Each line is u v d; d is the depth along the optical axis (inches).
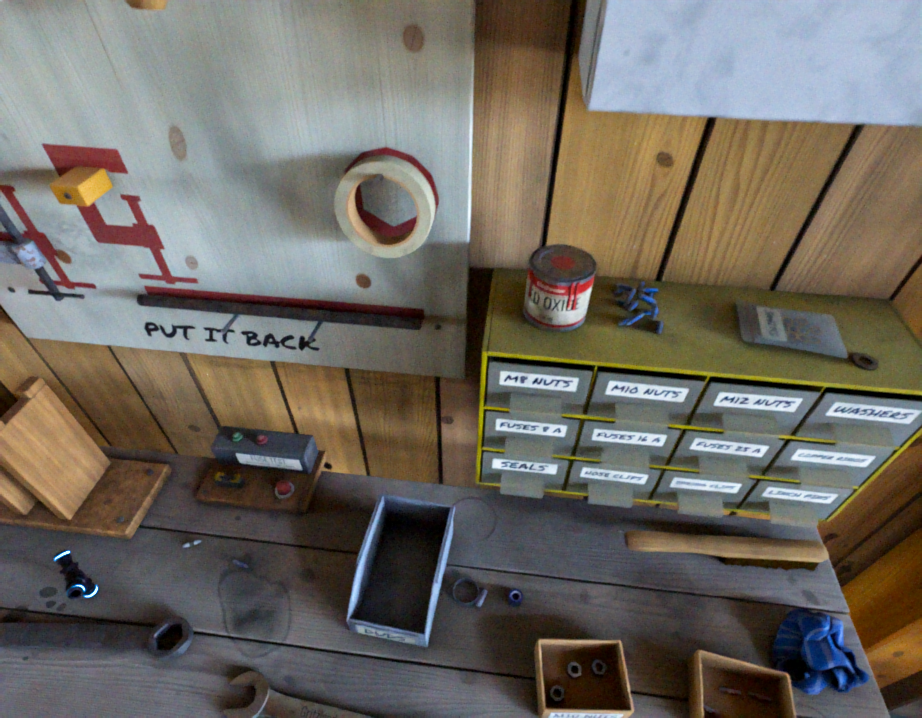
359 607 26.77
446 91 20.18
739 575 28.50
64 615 26.84
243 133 22.32
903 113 15.11
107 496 30.61
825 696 24.54
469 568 28.62
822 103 15.15
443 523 29.33
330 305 28.58
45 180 25.16
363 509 31.04
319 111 21.29
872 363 22.56
